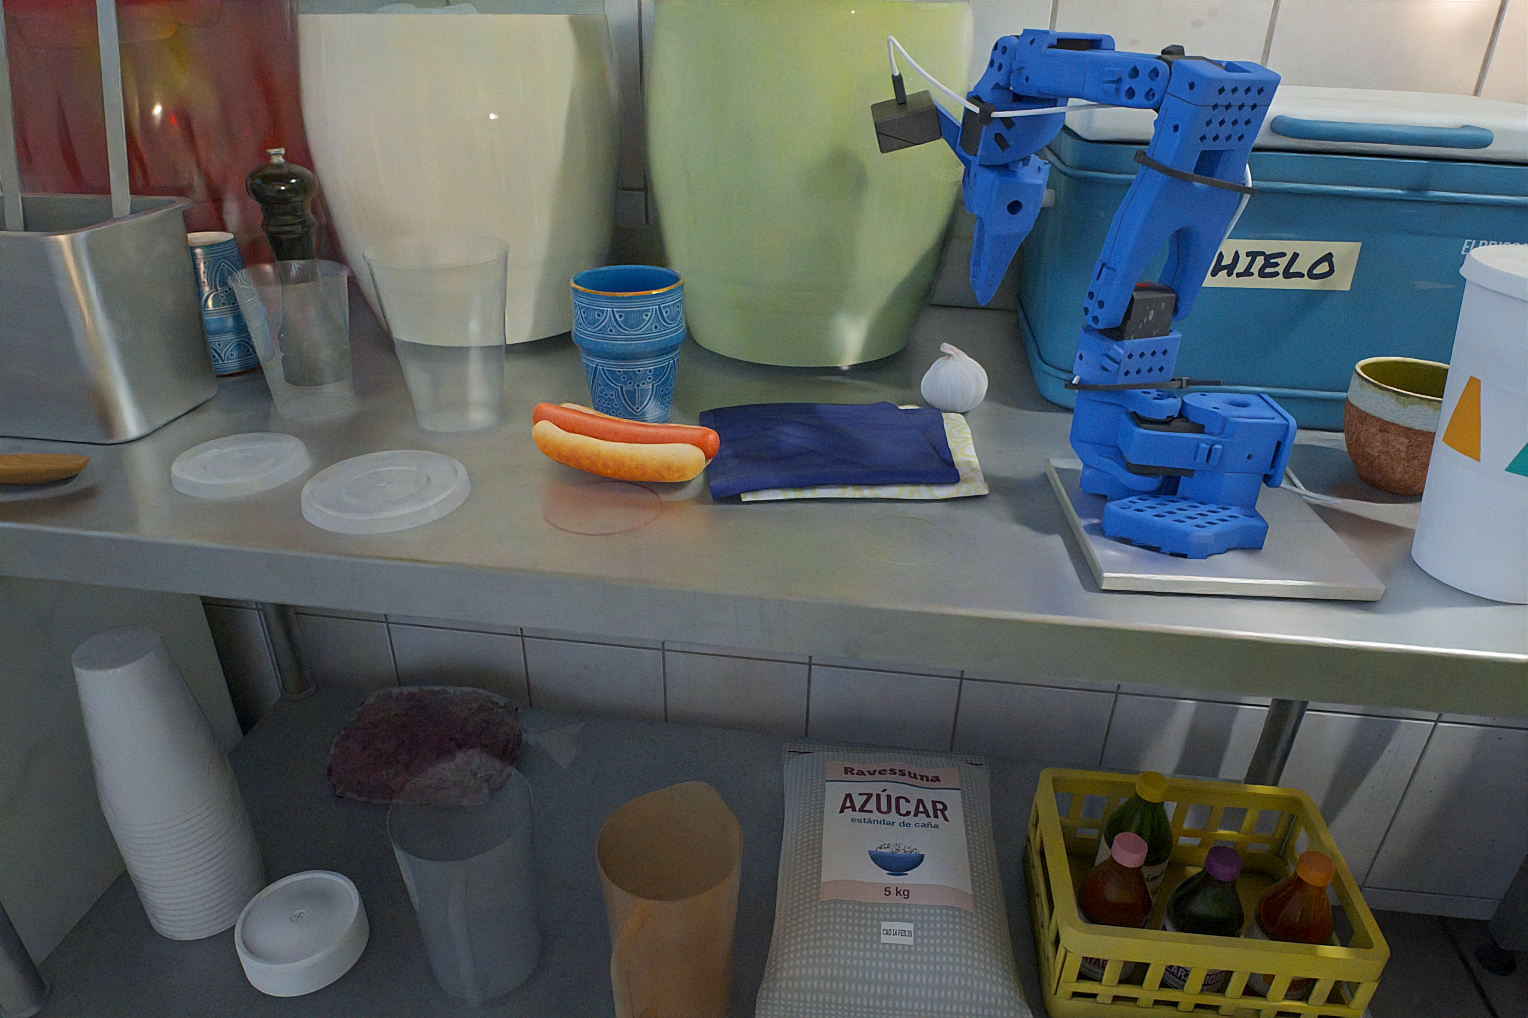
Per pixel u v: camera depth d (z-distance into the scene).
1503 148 0.617
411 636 1.356
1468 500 0.505
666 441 0.610
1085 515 0.572
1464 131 0.586
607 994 0.944
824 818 1.034
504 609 0.543
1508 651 0.475
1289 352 0.703
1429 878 1.311
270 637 1.293
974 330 0.943
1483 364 0.480
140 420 0.672
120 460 0.648
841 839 1.002
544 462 0.655
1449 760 1.217
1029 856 1.064
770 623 0.523
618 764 1.235
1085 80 0.516
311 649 1.395
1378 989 1.238
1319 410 0.721
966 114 0.619
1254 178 0.648
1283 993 0.870
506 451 0.670
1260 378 0.715
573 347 0.875
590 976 0.961
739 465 0.635
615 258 1.040
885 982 0.912
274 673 1.430
